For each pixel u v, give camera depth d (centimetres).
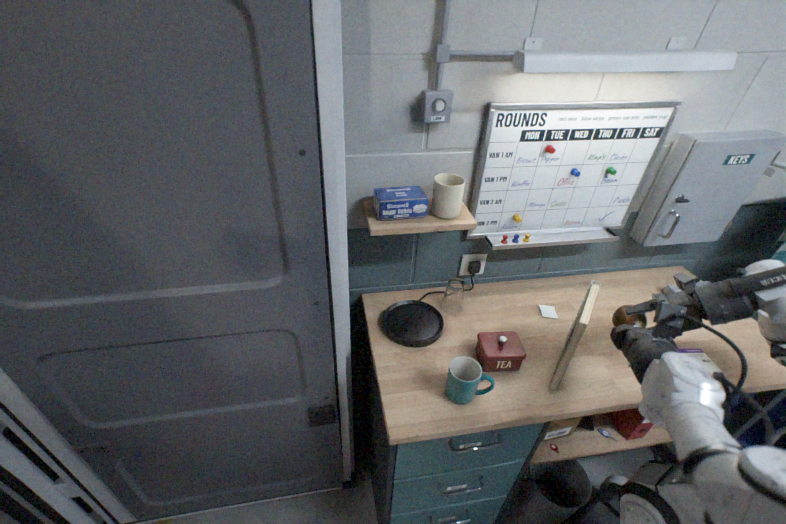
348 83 89.9
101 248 78.2
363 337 142.1
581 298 129.5
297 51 63.0
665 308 74.7
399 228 97.9
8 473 110.8
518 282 135.5
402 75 90.8
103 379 99.8
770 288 78.3
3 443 111.4
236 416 117.4
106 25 57.5
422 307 121.6
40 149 65.7
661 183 118.7
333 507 156.5
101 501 134.1
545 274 138.2
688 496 95.9
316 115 70.7
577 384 101.6
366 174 104.3
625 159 113.0
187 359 100.9
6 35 56.5
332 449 138.7
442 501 122.1
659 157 116.3
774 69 105.6
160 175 71.8
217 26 59.9
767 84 107.9
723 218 125.2
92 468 120.0
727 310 81.3
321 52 64.8
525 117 100.3
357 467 169.8
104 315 86.9
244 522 151.3
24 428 105.1
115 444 115.0
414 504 119.9
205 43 60.9
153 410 110.5
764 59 103.7
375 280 126.8
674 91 104.4
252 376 109.3
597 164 112.5
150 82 62.7
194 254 82.9
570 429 150.7
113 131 66.0
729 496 43.6
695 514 96.0
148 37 59.2
